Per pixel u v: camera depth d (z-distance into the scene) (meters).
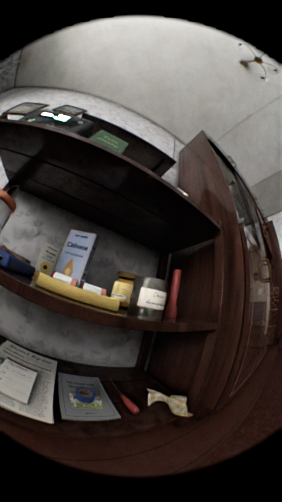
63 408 0.103
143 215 0.454
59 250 0.395
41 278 0.163
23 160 0.266
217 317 0.297
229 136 1.174
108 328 0.487
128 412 0.156
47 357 0.304
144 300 0.259
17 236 0.392
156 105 1.097
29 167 0.299
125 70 0.596
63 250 0.395
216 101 0.772
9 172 0.311
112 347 0.466
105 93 0.955
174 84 0.732
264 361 0.445
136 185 0.336
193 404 0.169
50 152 0.251
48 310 0.393
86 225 0.564
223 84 0.482
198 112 1.033
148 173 0.293
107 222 0.551
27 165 0.289
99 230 0.590
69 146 0.238
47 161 0.281
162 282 0.280
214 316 0.307
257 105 0.491
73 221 0.538
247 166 1.461
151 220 0.470
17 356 0.190
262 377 0.261
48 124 0.216
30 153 0.245
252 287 0.318
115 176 0.319
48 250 0.368
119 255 0.607
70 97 0.758
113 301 0.211
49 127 0.186
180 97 0.900
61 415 0.078
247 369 0.240
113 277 0.565
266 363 0.401
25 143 0.207
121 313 0.205
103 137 0.342
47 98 0.589
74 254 0.387
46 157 0.267
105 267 0.560
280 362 0.303
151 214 0.438
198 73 0.469
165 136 1.334
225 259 0.372
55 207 0.507
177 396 0.210
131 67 0.548
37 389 0.120
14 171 0.309
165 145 1.212
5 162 0.258
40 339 0.334
